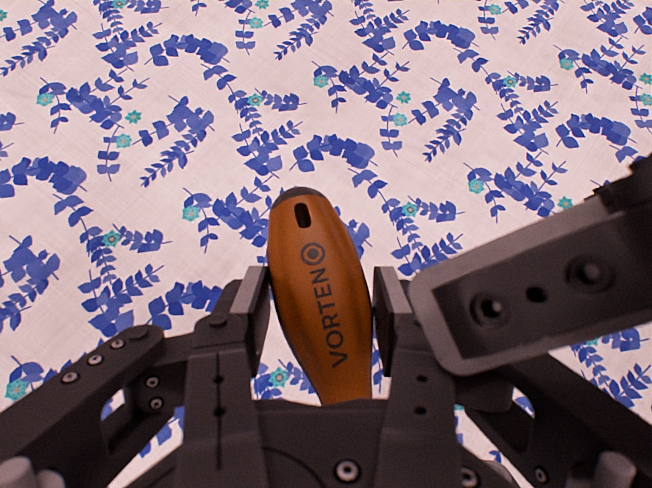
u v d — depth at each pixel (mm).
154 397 104
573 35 430
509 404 109
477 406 108
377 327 143
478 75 408
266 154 368
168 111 376
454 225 356
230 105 381
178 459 61
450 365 83
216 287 328
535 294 75
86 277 325
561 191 372
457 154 378
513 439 100
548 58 419
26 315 314
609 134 394
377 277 143
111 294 322
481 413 108
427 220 356
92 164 355
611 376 323
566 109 401
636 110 405
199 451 62
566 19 437
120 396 299
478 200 365
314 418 80
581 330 72
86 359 95
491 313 78
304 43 408
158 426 106
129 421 104
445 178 370
